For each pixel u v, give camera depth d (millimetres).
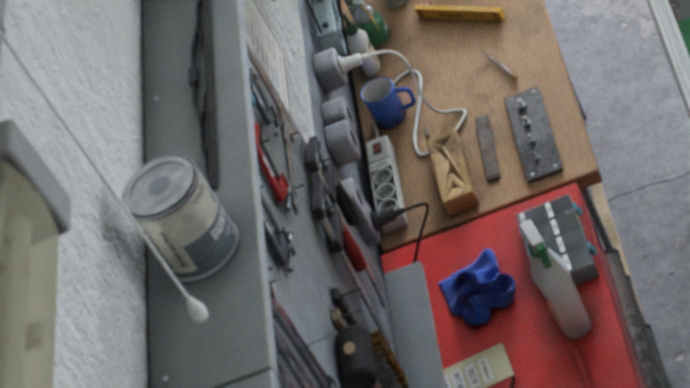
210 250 1991
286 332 2468
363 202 3317
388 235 3566
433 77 3882
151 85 2318
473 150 3664
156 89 2307
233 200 2091
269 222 2609
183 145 2201
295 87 3349
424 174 3662
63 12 2110
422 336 3200
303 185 2849
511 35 3895
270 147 2802
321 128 3449
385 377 2880
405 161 3712
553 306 3115
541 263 3081
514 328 3243
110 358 1835
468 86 3819
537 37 3859
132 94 2266
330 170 3095
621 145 4802
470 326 3284
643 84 4949
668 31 2512
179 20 2405
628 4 5227
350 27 3889
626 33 5133
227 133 2188
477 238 3445
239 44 2317
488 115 3727
